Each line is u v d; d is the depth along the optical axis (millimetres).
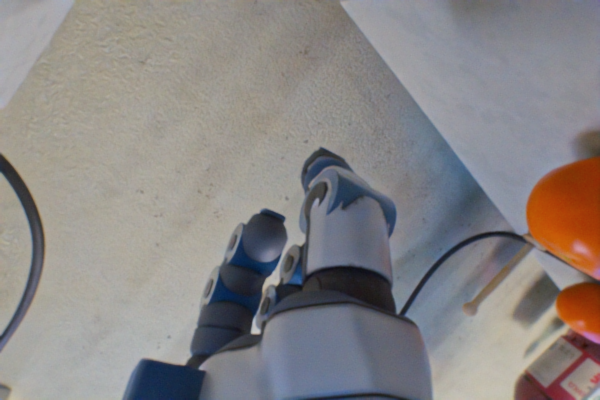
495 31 143
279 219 152
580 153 174
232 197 337
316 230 108
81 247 308
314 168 141
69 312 332
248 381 84
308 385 71
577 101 144
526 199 286
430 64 208
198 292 373
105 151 280
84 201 292
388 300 93
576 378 453
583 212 138
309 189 131
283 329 80
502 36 143
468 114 228
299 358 75
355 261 95
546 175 164
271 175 341
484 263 532
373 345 75
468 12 145
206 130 301
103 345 361
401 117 363
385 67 332
